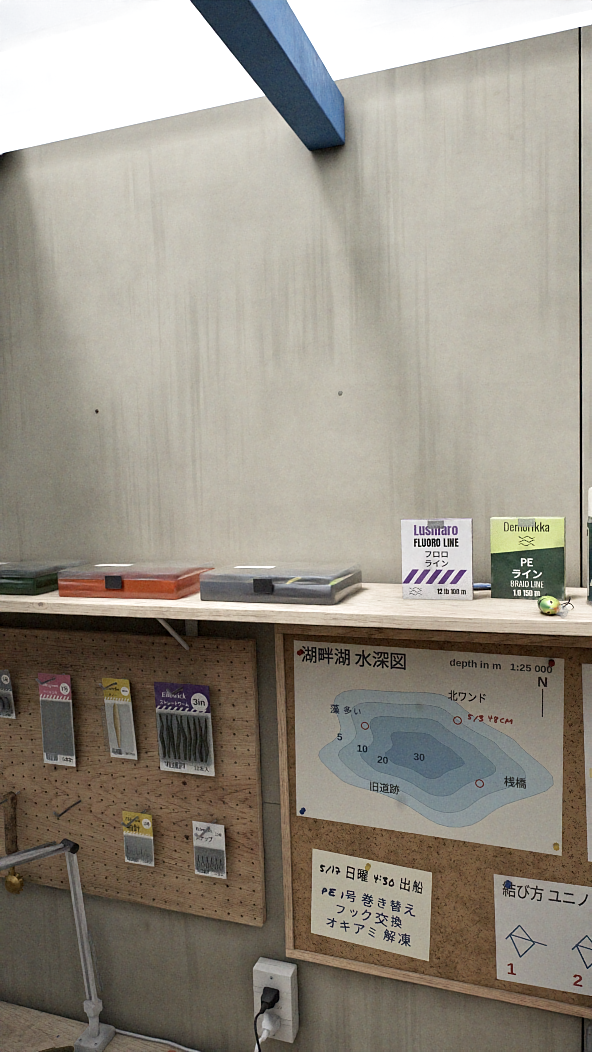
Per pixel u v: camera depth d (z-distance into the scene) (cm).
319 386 117.1
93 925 141.0
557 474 106.3
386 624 91.7
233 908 127.6
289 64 89.7
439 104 107.5
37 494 137.1
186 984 135.0
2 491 139.7
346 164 112.7
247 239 119.1
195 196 121.5
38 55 98.7
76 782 136.6
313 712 120.5
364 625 92.6
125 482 130.5
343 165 112.9
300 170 115.2
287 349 118.4
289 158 115.7
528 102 103.5
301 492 119.6
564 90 101.8
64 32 94.1
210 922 132.2
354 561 117.6
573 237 103.0
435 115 107.8
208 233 121.3
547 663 107.5
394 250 111.4
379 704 116.6
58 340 132.7
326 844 121.8
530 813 110.1
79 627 136.4
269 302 118.7
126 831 130.4
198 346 123.6
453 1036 118.6
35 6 92.8
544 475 106.9
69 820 138.3
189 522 126.9
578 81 101.2
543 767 108.9
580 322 108.2
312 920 123.7
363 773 118.5
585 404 104.2
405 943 118.4
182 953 134.7
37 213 132.0
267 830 126.8
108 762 133.8
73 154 128.5
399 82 109.1
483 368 108.5
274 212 117.2
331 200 114.0
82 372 131.6
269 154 116.7
